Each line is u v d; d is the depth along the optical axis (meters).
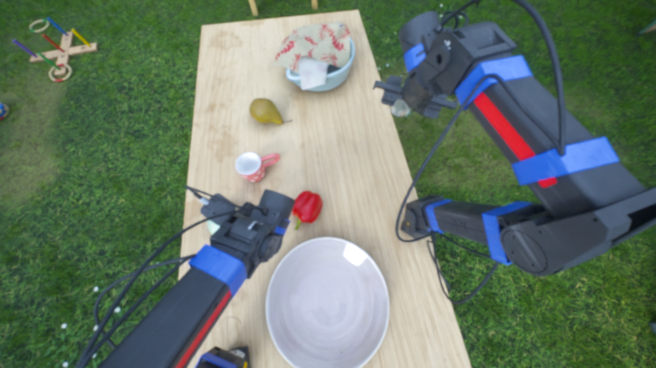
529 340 1.007
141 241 1.180
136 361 0.182
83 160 1.363
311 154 0.693
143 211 1.241
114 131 1.442
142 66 1.657
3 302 1.074
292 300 0.531
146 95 1.553
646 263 1.115
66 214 1.237
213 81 0.807
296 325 0.510
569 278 1.102
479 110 0.269
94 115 1.491
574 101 1.514
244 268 0.278
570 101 1.514
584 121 1.448
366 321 0.509
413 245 0.589
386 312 0.498
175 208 1.247
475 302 1.057
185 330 0.206
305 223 0.612
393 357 0.498
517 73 0.245
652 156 1.354
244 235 0.306
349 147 0.701
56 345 1.009
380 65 1.623
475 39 0.267
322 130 0.726
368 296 0.528
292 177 0.664
